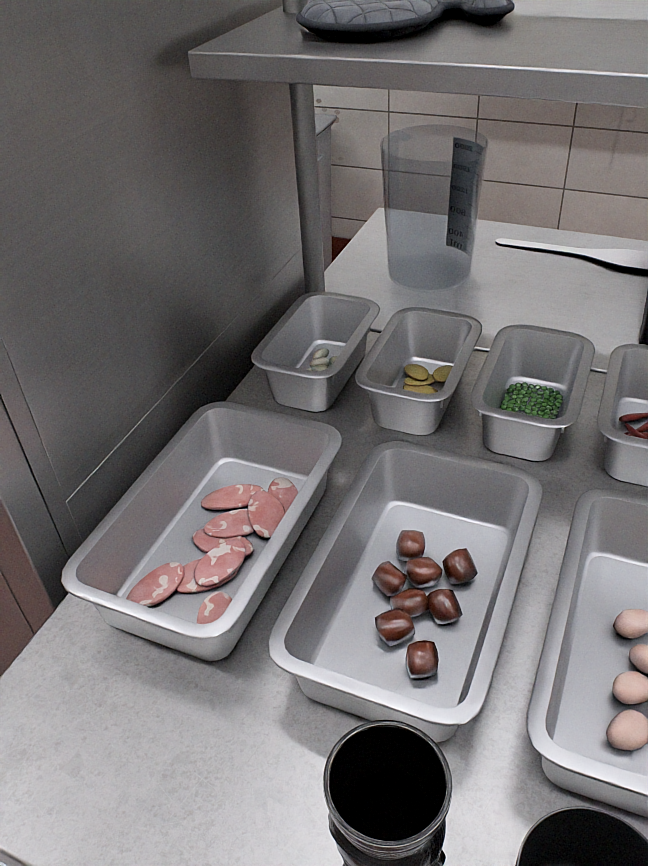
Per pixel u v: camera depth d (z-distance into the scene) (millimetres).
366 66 621
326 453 697
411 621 597
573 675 576
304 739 551
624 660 583
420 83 612
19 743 561
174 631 555
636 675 553
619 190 2312
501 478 668
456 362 797
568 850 459
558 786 513
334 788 378
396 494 725
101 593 586
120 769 541
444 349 894
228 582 667
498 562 666
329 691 547
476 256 1114
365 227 1212
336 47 652
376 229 1204
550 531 693
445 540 689
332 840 495
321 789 522
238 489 748
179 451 722
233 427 769
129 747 554
